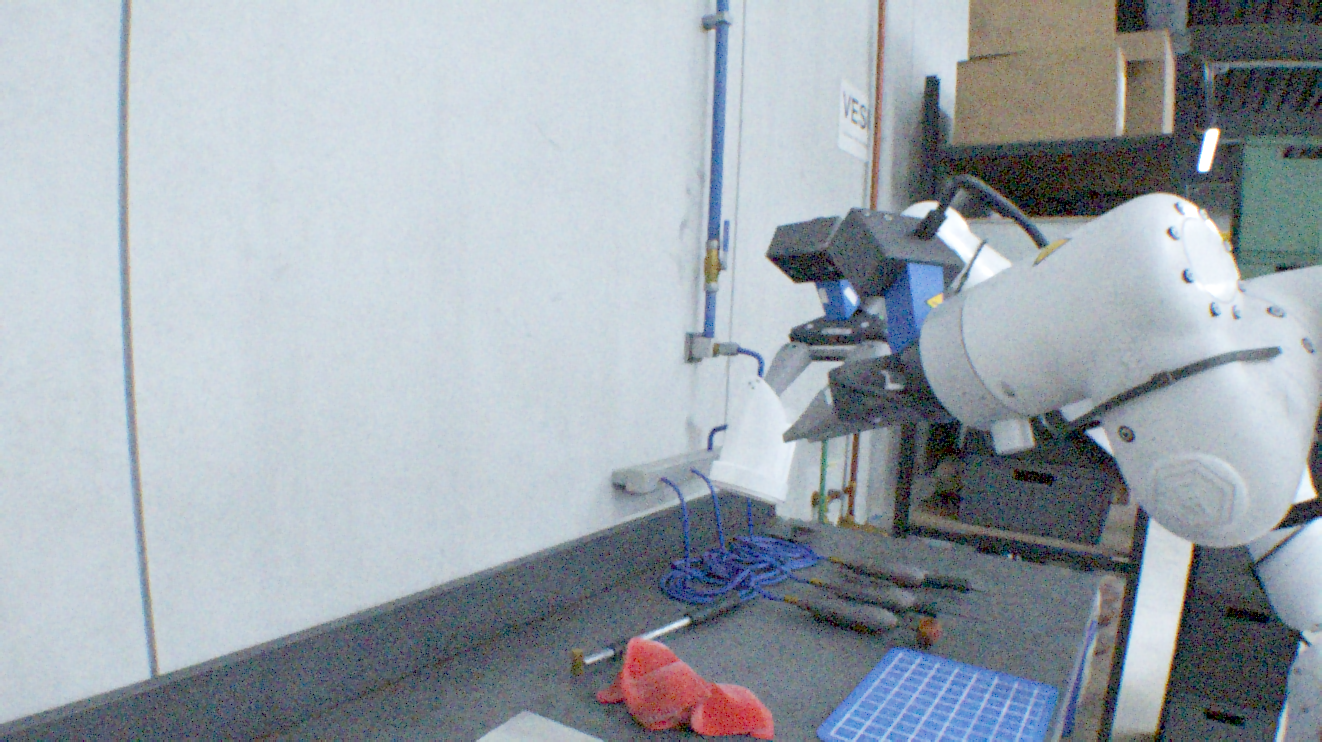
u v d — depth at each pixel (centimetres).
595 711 86.6
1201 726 201.4
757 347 168.3
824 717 86.3
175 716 69.9
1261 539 71.1
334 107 80.5
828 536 160.3
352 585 89.9
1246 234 184.7
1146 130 215.4
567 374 117.1
